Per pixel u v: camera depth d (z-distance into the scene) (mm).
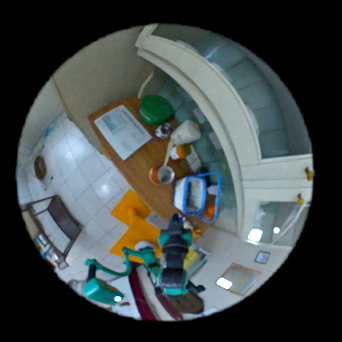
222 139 169
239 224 280
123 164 345
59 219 435
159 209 412
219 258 613
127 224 1077
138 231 457
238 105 79
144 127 394
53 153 513
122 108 330
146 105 314
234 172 193
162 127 416
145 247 419
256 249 310
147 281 634
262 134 166
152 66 164
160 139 432
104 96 244
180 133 381
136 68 177
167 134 432
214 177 561
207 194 593
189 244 140
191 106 348
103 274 573
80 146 808
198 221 546
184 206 330
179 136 397
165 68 109
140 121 384
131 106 359
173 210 449
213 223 1151
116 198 1057
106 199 987
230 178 449
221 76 58
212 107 133
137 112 376
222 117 121
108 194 1007
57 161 577
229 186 489
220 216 585
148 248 418
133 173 364
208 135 401
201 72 73
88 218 808
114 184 1059
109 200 1006
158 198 413
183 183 371
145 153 393
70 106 125
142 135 380
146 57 85
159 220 1336
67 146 679
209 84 86
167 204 434
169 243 124
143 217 1203
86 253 598
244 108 75
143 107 308
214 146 417
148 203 388
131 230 437
